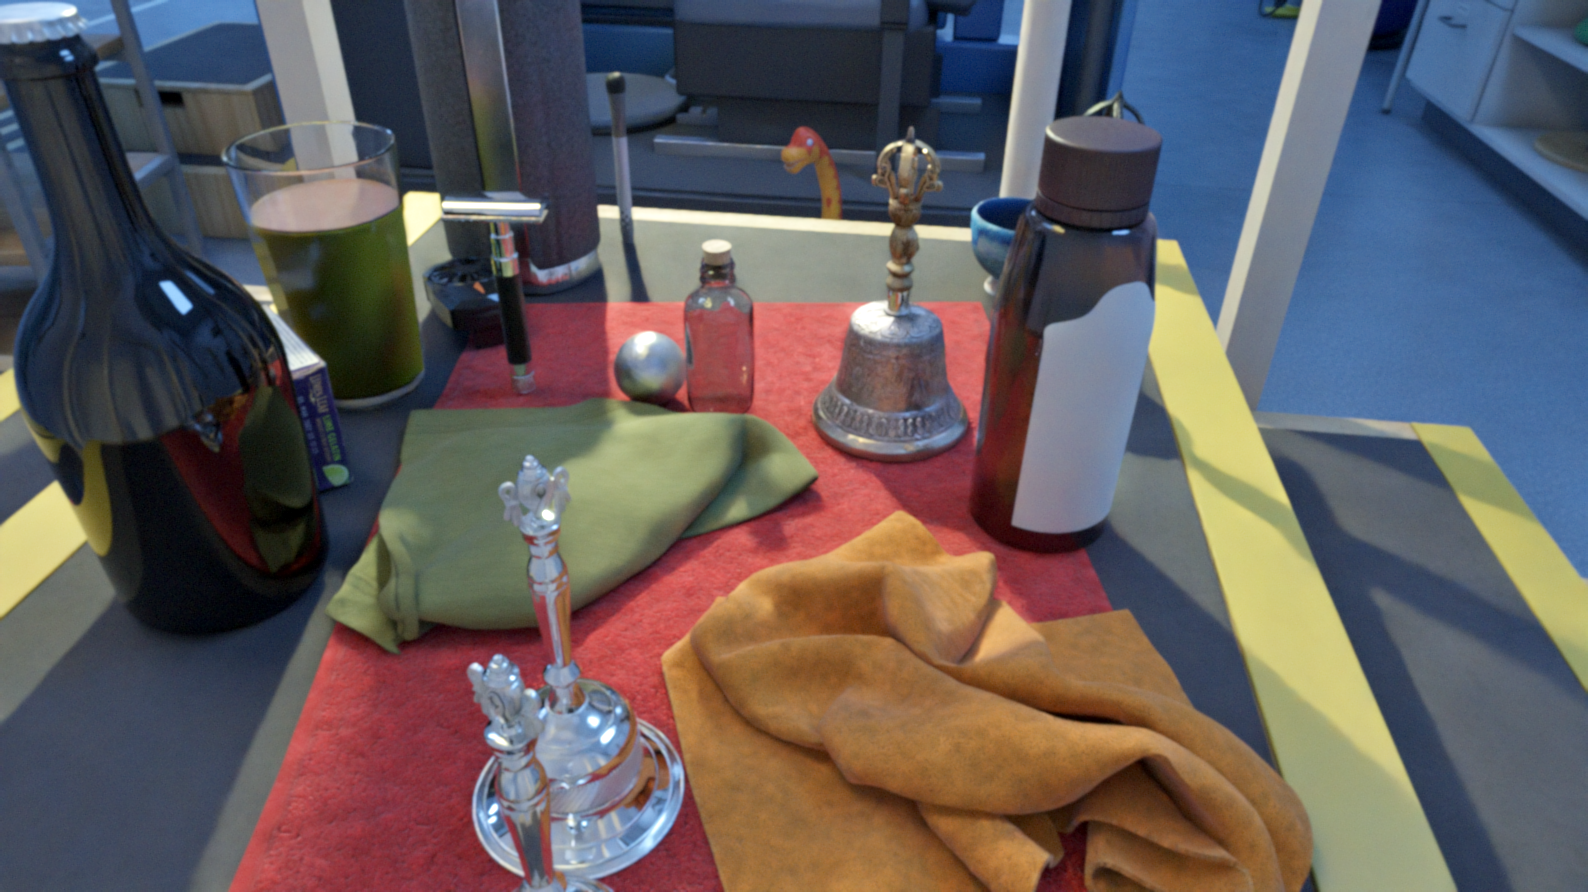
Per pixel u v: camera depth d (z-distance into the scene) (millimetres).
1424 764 611
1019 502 502
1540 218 2586
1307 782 411
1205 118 3240
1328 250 2401
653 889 363
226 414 418
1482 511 816
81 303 392
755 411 623
